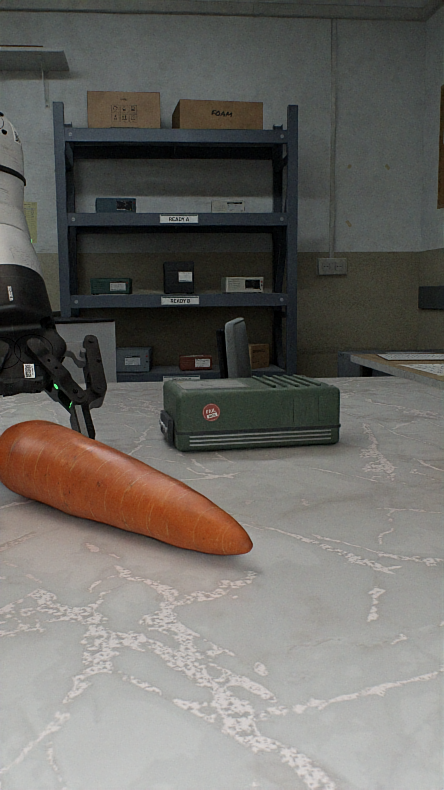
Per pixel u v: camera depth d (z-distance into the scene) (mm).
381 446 719
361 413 918
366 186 3817
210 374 3444
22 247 613
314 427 720
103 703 270
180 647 313
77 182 3678
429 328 3788
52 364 576
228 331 2037
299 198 3794
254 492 557
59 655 307
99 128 3236
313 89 3720
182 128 3308
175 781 226
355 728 253
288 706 267
